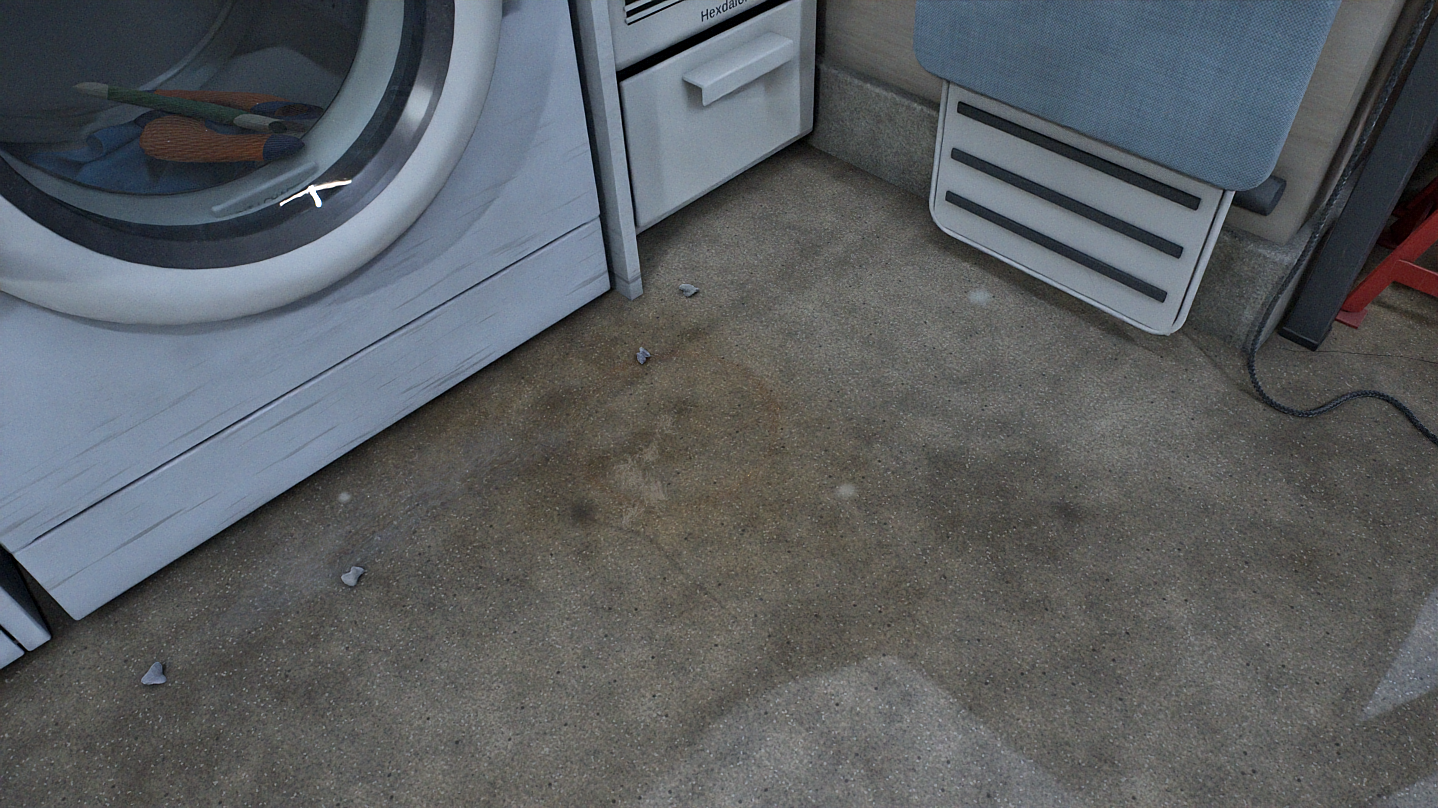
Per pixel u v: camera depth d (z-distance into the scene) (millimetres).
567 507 890
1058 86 862
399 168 765
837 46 1207
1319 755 695
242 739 742
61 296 623
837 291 1090
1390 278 987
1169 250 897
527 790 705
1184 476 883
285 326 807
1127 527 846
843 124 1244
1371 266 1081
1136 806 677
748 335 1045
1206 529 840
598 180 1004
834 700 745
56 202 612
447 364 964
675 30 998
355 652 792
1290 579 800
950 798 688
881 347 1022
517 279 975
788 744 722
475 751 728
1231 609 784
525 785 708
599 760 719
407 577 843
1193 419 931
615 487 904
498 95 846
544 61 862
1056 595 801
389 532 878
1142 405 947
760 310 1073
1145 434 920
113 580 810
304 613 821
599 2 854
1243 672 744
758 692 752
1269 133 747
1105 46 808
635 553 850
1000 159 988
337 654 792
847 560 835
